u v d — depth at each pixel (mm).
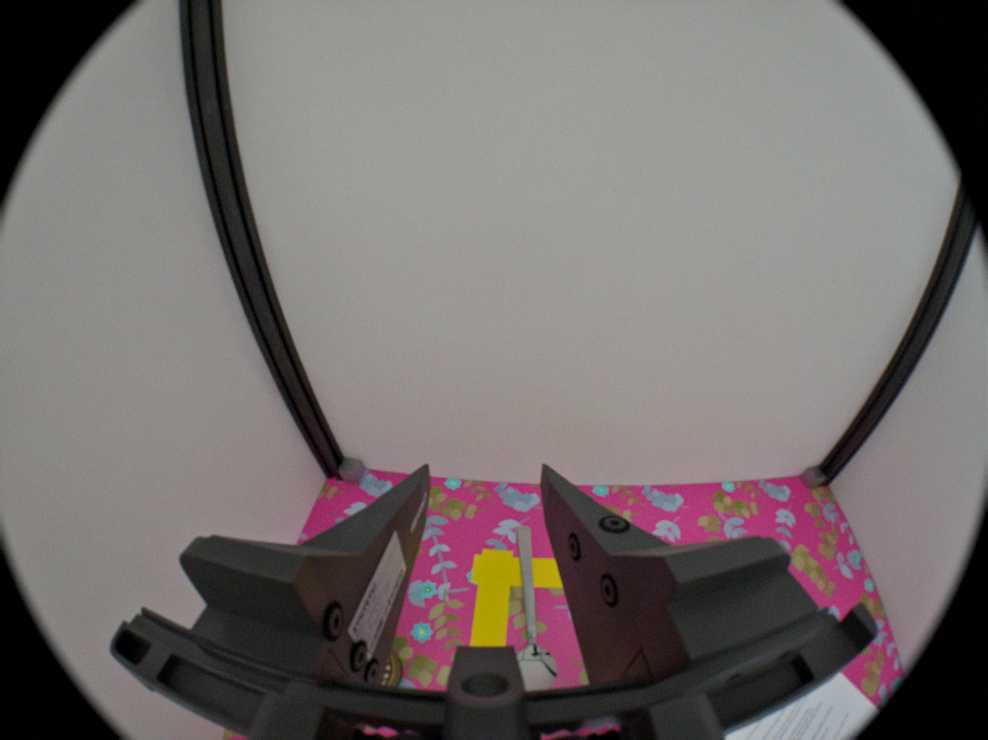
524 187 237
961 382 152
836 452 358
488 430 405
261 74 179
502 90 192
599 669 63
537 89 189
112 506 145
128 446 167
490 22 159
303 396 376
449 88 193
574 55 169
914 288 198
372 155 229
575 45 164
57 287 103
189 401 233
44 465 94
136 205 153
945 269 157
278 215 263
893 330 237
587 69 174
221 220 238
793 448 376
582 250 263
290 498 382
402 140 220
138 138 134
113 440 153
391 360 355
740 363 306
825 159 166
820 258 220
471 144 220
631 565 55
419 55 177
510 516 424
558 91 188
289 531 372
